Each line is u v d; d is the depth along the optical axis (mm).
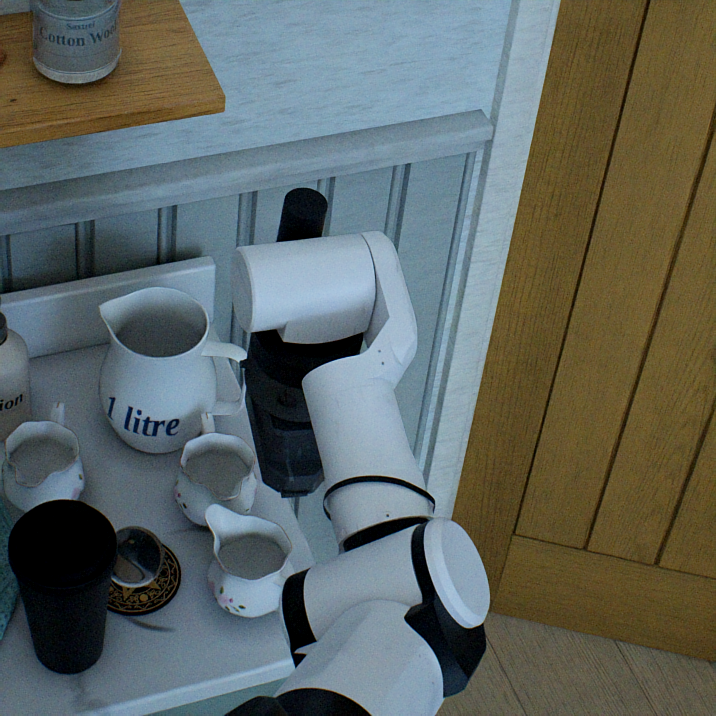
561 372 2217
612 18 1864
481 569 1133
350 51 1751
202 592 1570
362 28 1738
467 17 1787
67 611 1395
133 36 1544
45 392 1738
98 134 1685
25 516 1404
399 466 1169
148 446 1672
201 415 1640
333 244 1256
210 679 1496
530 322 2172
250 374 1314
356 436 1177
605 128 1958
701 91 1901
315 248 1248
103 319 1627
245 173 1754
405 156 1853
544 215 2057
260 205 1821
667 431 2248
